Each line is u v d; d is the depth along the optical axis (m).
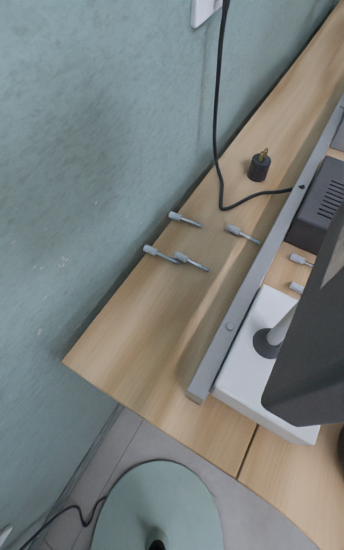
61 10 0.183
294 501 0.273
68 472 0.709
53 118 0.209
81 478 0.837
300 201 0.416
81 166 0.258
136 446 0.883
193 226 0.437
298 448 0.294
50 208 0.248
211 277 0.392
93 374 0.323
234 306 0.328
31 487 0.526
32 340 0.314
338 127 0.521
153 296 0.374
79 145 0.244
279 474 0.282
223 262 0.406
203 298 0.376
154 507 0.780
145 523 0.763
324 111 0.607
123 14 0.224
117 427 0.907
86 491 0.823
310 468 0.286
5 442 0.364
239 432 0.300
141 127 0.313
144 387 0.318
